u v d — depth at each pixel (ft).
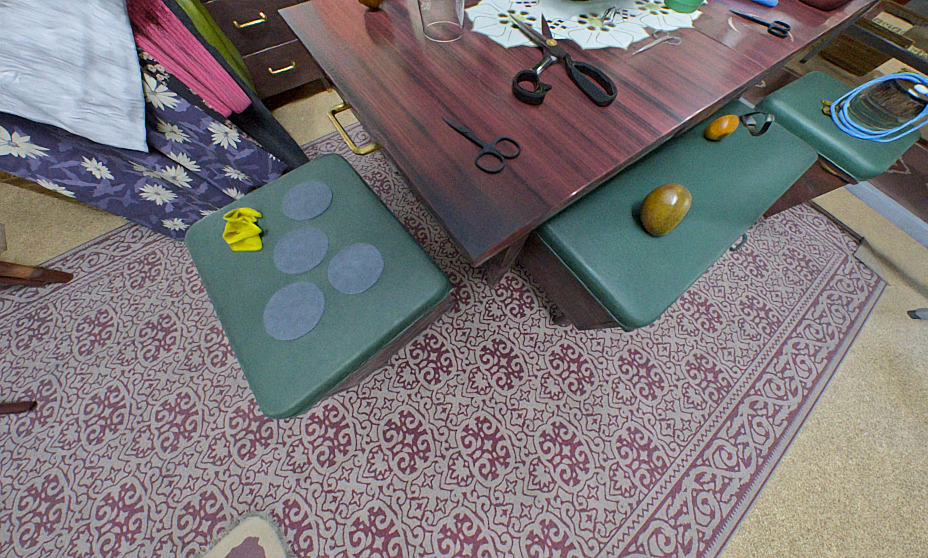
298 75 3.314
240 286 1.187
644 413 2.211
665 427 2.172
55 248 2.690
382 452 2.044
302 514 1.873
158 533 1.798
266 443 2.041
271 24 2.775
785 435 2.171
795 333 2.537
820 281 2.786
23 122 1.444
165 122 1.714
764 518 1.953
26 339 2.292
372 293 1.189
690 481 2.024
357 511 1.892
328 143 3.382
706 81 1.010
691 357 2.412
